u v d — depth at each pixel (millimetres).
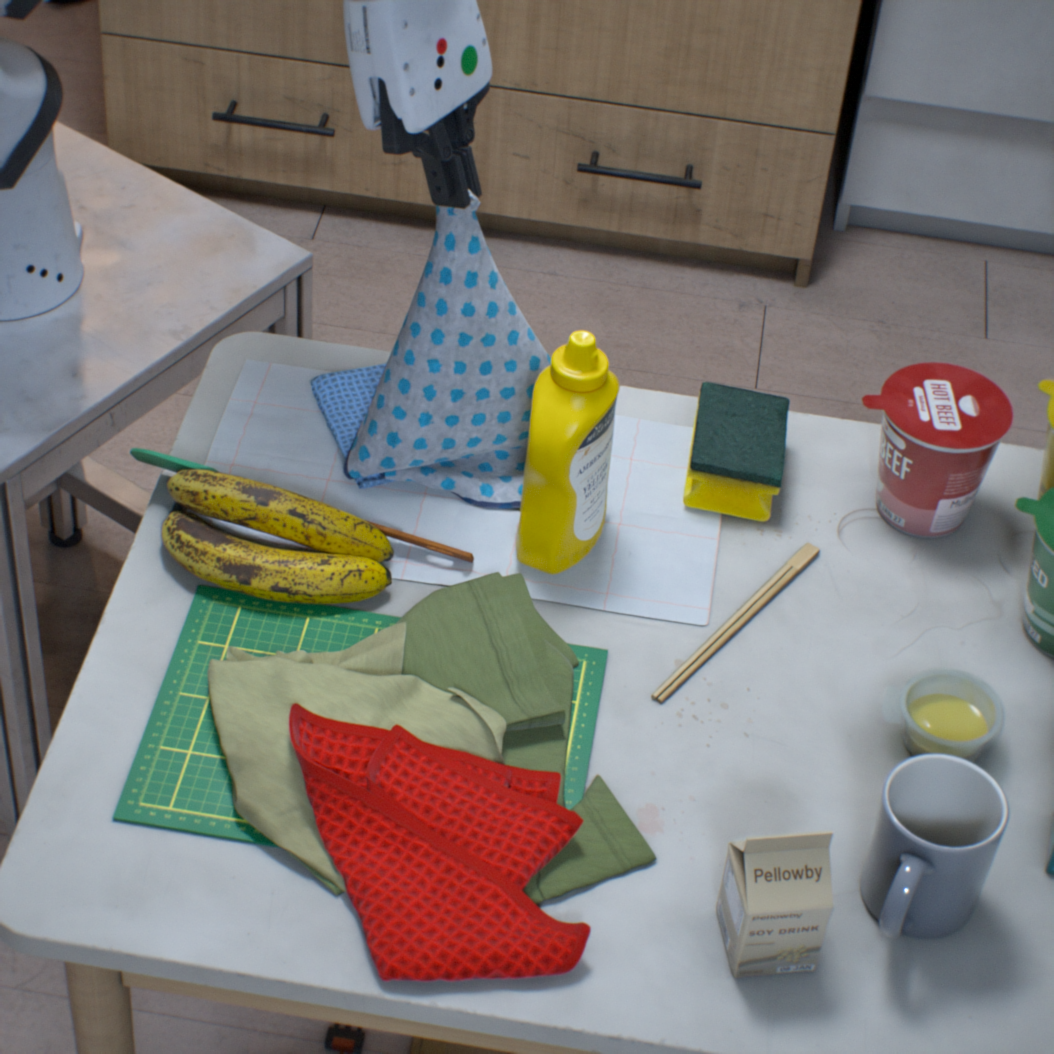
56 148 2230
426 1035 1469
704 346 3013
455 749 1488
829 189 3305
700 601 1634
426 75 1498
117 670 1550
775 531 1695
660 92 2924
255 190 3197
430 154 1540
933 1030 1373
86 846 1437
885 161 3115
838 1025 1372
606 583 1641
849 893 1447
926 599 1651
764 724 1551
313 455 1724
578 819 1439
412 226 3172
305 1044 2175
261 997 1469
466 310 1615
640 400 1799
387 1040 2184
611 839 1462
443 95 1518
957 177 3113
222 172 3123
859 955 1412
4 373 1972
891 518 1700
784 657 1599
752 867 1347
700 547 1675
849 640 1616
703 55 2877
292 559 1588
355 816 1432
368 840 1428
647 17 2852
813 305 3095
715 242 3071
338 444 1725
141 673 1550
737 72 2886
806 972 1400
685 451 1755
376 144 3050
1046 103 2967
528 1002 1371
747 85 2896
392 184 3091
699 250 3145
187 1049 2162
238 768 1463
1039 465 1771
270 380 1787
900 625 1630
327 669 1509
